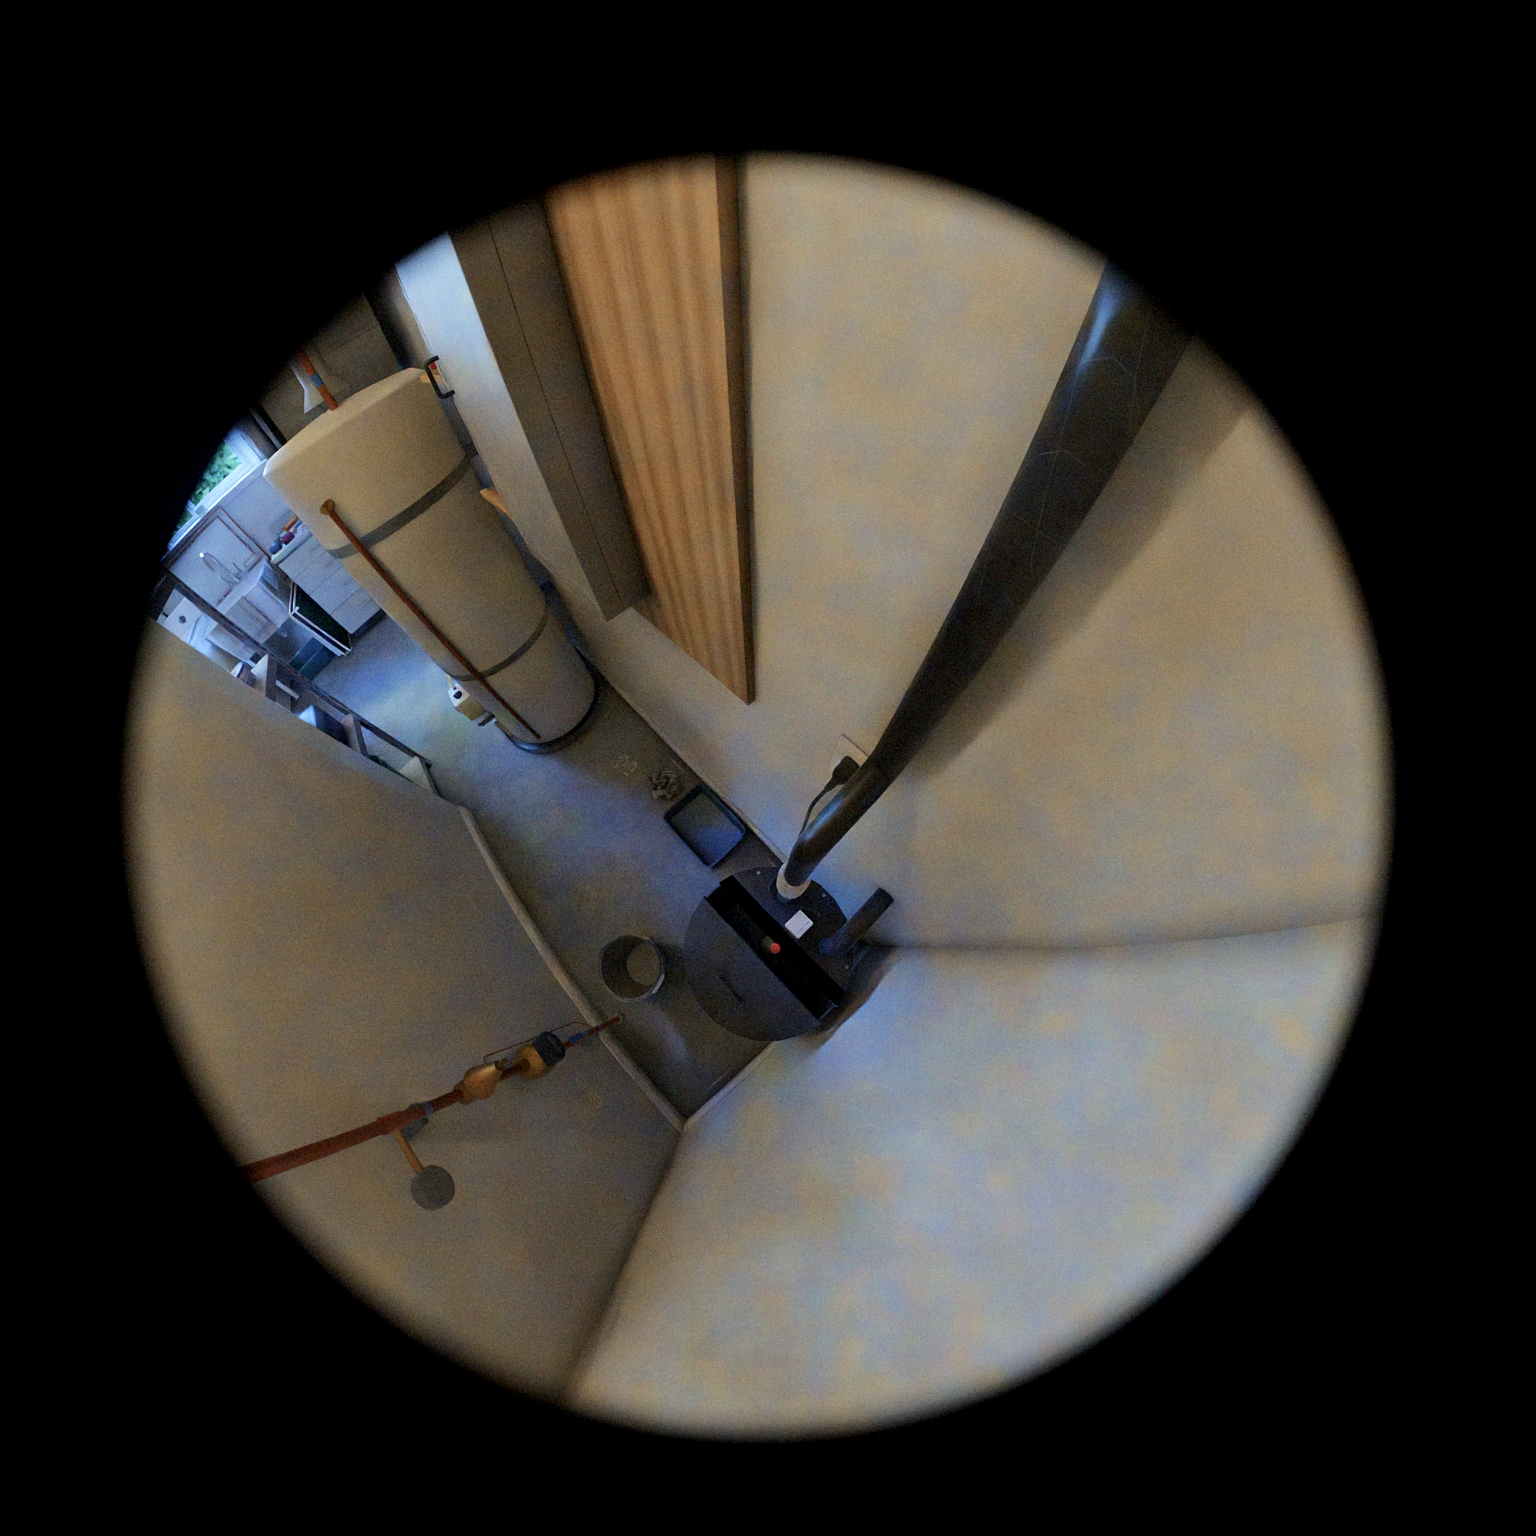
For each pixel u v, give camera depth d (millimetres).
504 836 1571
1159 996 236
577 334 261
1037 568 162
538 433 328
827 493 269
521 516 572
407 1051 525
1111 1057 238
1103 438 95
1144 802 225
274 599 1465
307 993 408
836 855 937
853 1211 318
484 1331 220
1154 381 67
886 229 93
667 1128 1052
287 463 396
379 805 973
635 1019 1302
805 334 172
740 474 305
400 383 468
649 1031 1287
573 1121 762
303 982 412
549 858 1534
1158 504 116
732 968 937
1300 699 102
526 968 1151
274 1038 305
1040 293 83
